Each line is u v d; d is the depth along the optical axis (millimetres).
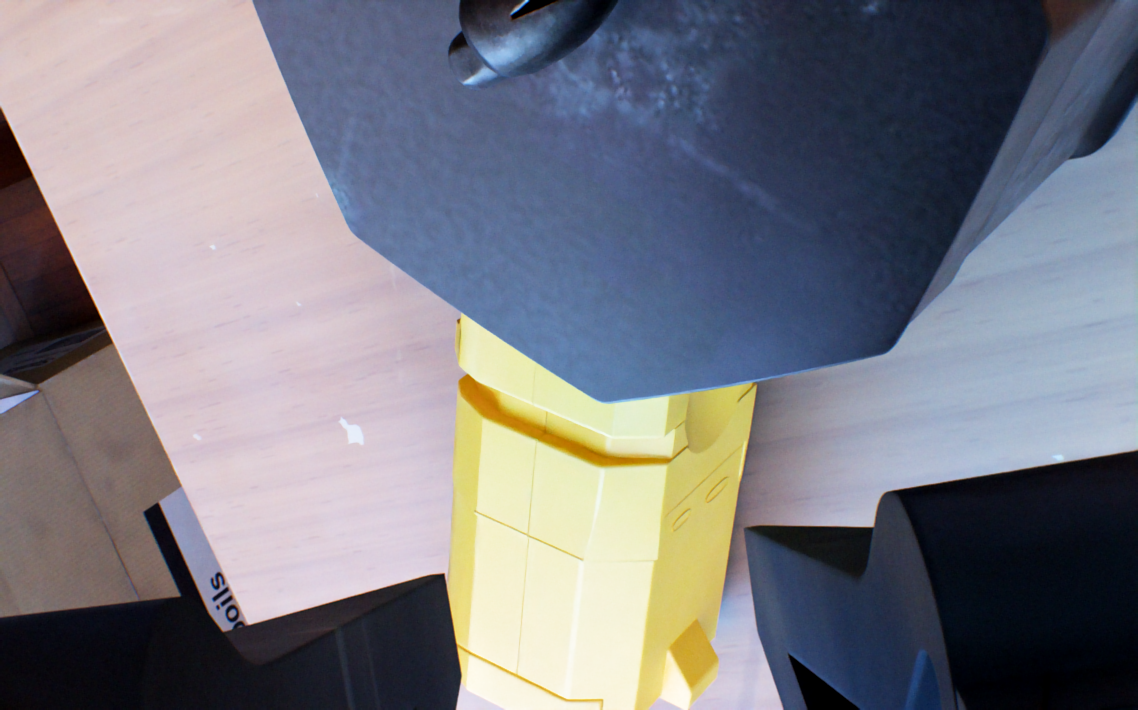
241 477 330
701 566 260
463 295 196
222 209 306
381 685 153
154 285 323
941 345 243
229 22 289
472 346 239
